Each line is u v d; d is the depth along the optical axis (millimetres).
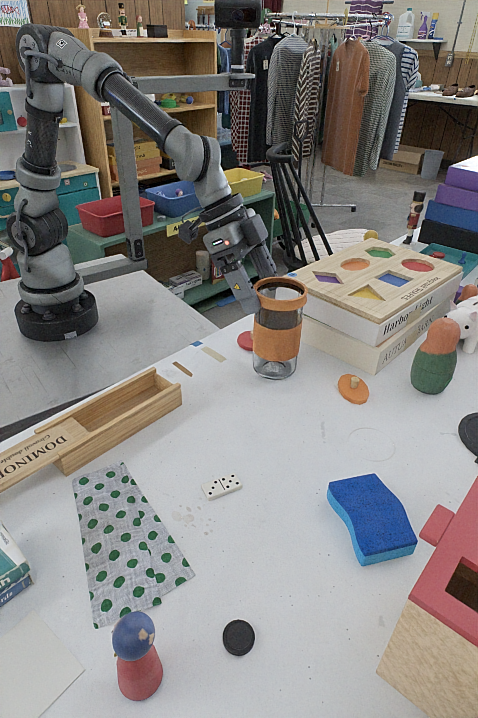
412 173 4920
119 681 398
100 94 682
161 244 2375
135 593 476
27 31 688
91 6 2605
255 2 902
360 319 775
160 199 2074
